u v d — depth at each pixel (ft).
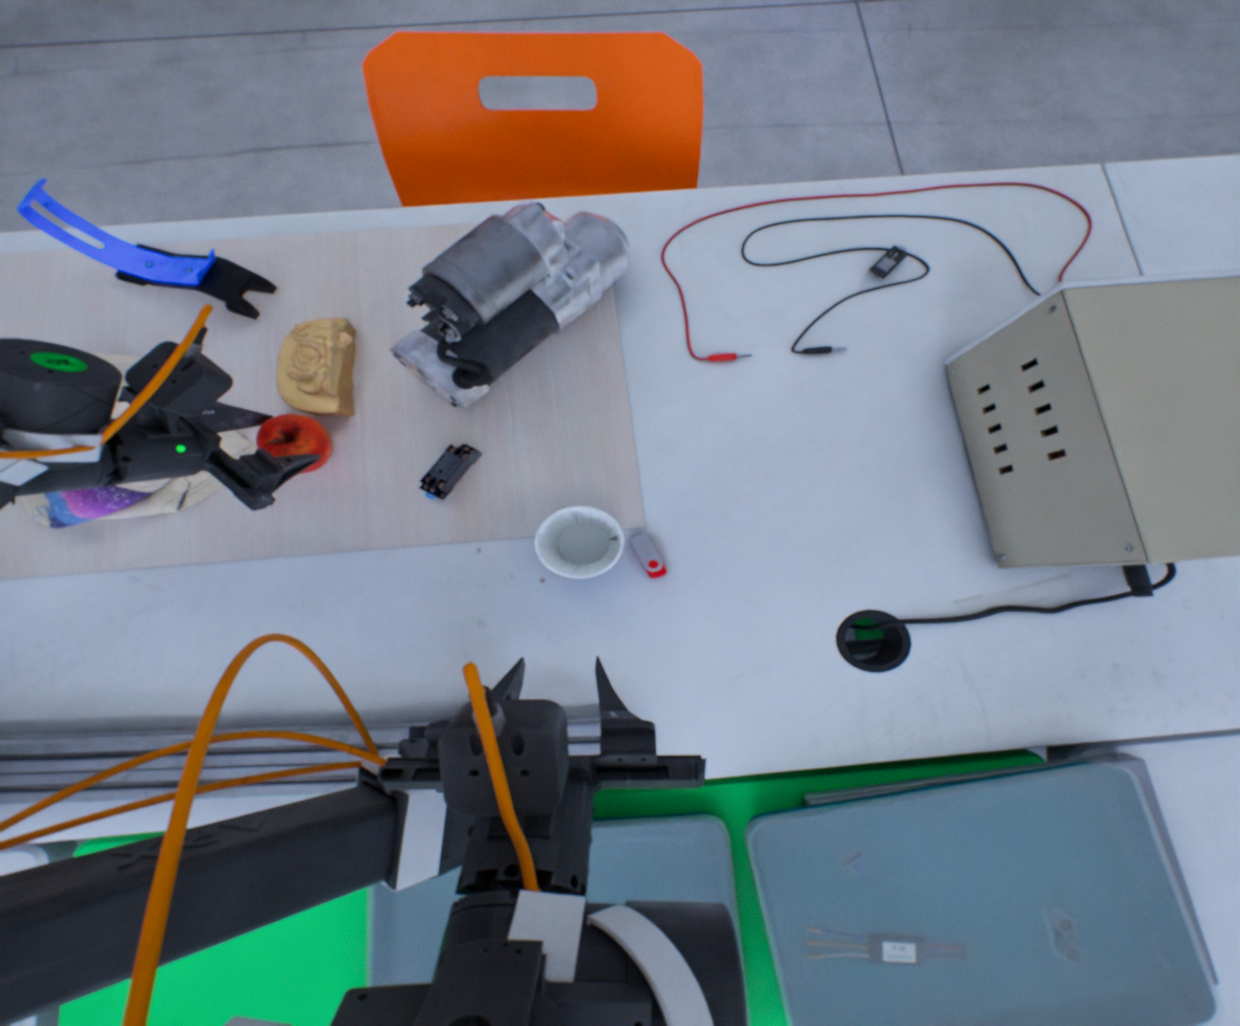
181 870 0.835
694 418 1.902
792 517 1.834
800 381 1.936
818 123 5.144
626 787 0.967
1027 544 1.630
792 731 1.694
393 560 1.788
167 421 1.299
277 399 1.892
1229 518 1.282
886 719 1.705
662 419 1.900
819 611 1.771
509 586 1.775
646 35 2.043
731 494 1.848
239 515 1.806
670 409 1.908
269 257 2.005
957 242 2.061
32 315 1.945
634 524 1.817
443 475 1.741
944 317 1.995
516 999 0.552
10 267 1.983
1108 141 5.144
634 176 2.457
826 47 5.330
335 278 1.991
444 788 0.732
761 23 5.381
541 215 1.457
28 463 1.051
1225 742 1.766
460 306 1.433
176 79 5.156
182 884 0.830
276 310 1.961
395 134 2.255
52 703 1.684
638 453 1.874
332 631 1.739
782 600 1.777
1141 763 1.675
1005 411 1.653
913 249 2.052
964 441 1.898
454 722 0.739
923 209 2.089
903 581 1.795
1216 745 1.763
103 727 1.672
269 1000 1.586
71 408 1.063
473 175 2.450
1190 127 5.189
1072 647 1.758
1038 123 5.176
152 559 1.773
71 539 1.783
